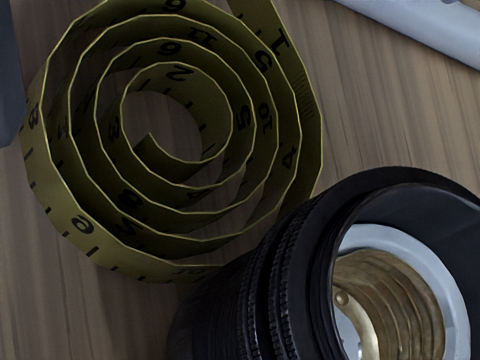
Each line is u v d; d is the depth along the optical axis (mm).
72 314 225
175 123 250
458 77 291
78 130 232
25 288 223
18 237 225
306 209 170
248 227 231
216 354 189
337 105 271
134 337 230
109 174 225
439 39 280
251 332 168
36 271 225
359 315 203
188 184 246
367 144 271
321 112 268
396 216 183
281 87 249
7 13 70
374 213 182
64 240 229
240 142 245
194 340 195
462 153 284
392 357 197
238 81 242
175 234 241
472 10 283
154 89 249
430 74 287
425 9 276
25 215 227
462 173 282
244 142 243
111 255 224
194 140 250
